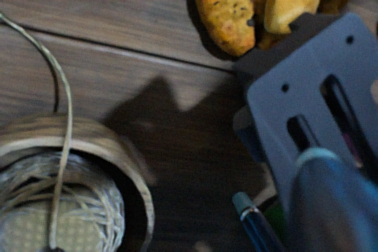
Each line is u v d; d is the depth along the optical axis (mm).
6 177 197
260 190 300
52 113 220
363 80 118
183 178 279
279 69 111
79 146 194
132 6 220
